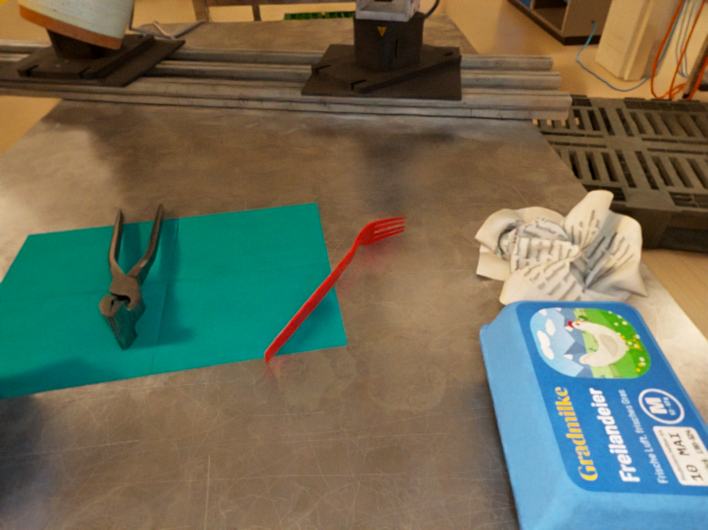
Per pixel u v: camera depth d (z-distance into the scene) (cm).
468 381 35.1
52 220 52.1
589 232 41.4
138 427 32.9
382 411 33.4
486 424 32.5
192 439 32.1
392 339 38.3
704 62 260.9
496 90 69.8
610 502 21.9
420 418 32.9
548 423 24.7
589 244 40.6
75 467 30.9
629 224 41.3
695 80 266.9
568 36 348.6
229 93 73.3
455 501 28.7
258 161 61.4
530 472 24.9
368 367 36.3
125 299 39.9
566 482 22.5
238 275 44.6
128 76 75.5
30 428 33.1
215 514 28.4
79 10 34.7
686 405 25.4
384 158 61.4
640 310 40.2
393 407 33.6
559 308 30.9
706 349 37.0
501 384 29.8
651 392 26.0
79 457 31.4
